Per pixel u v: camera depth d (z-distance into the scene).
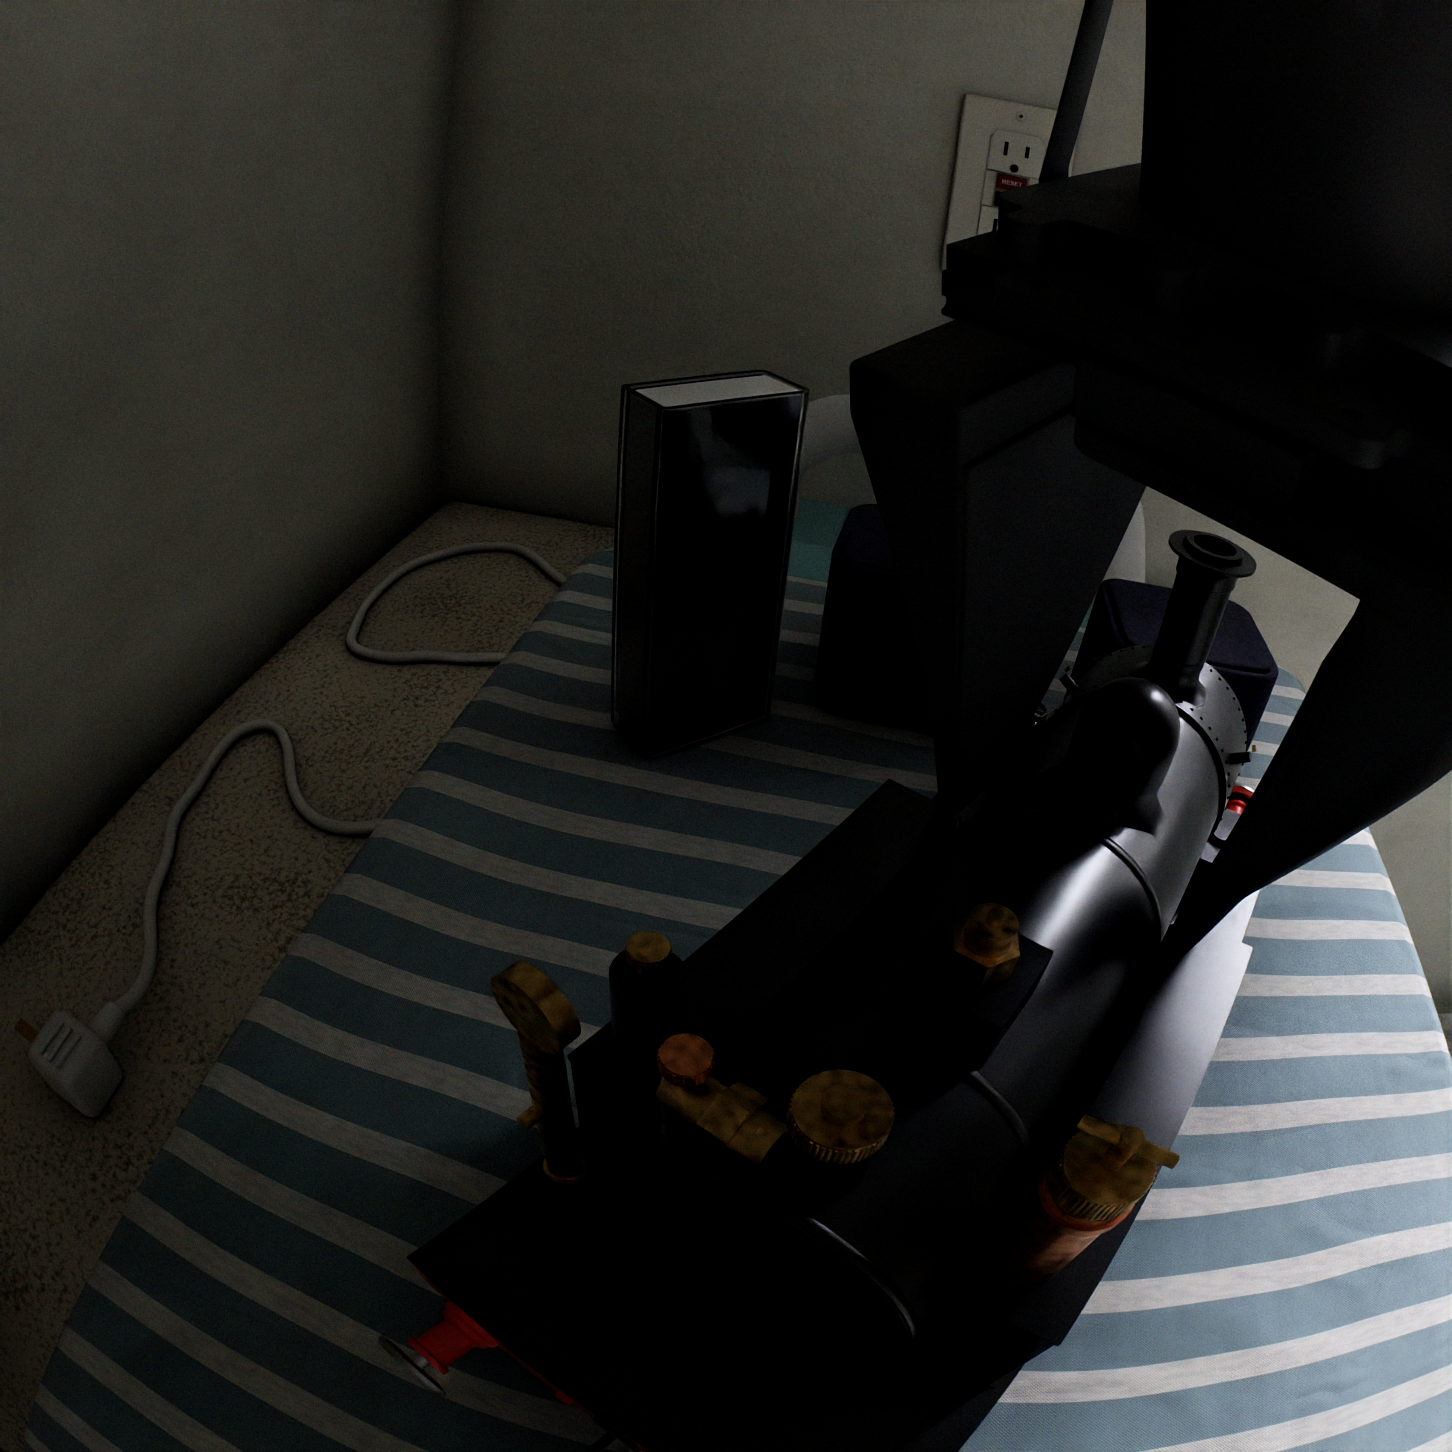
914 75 0.491
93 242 0.276
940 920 0.111
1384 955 0.201
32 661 0.285
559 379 0.616
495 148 0.549
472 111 0.539
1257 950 0.207
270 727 0.400
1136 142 0.483
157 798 0.345
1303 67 0.077
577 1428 0.093
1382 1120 0.151
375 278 0.516
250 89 0.344
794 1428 0.079
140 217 0.301
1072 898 0.126
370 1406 0.086
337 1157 0.134
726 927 0.132
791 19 0.486
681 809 0.243
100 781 0.334
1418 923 0.704
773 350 0.584
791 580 0.364
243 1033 0.154
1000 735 0.158
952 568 0.131
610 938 0.200
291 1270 0.107
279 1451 0.068
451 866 0.212
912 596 0.141
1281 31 0.076
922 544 0.134
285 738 0.393
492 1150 0.145
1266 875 0.105
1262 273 0.093
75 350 0.284
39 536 0.282
